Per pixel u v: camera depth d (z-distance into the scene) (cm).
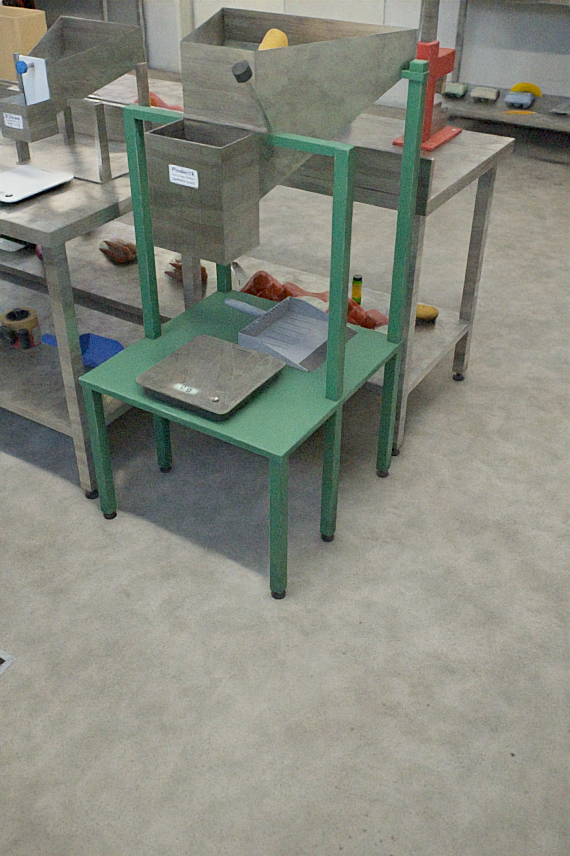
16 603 204.0
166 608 202.8
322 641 194.6
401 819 159.5
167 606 203.3
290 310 232.6
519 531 225.4
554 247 380.2
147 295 213.5
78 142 238.5
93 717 177.8
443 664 189.3
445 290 344.2
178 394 191.6
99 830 157.6
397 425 245.6
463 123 542.5
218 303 237.5
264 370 200.3
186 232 175.7
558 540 222.6
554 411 272.3
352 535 224.0
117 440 258.8
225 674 186.9
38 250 306.9
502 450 255.0
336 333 186.8
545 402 276.6
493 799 162.9
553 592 207.3
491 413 271.3
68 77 203.2
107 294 289.1
